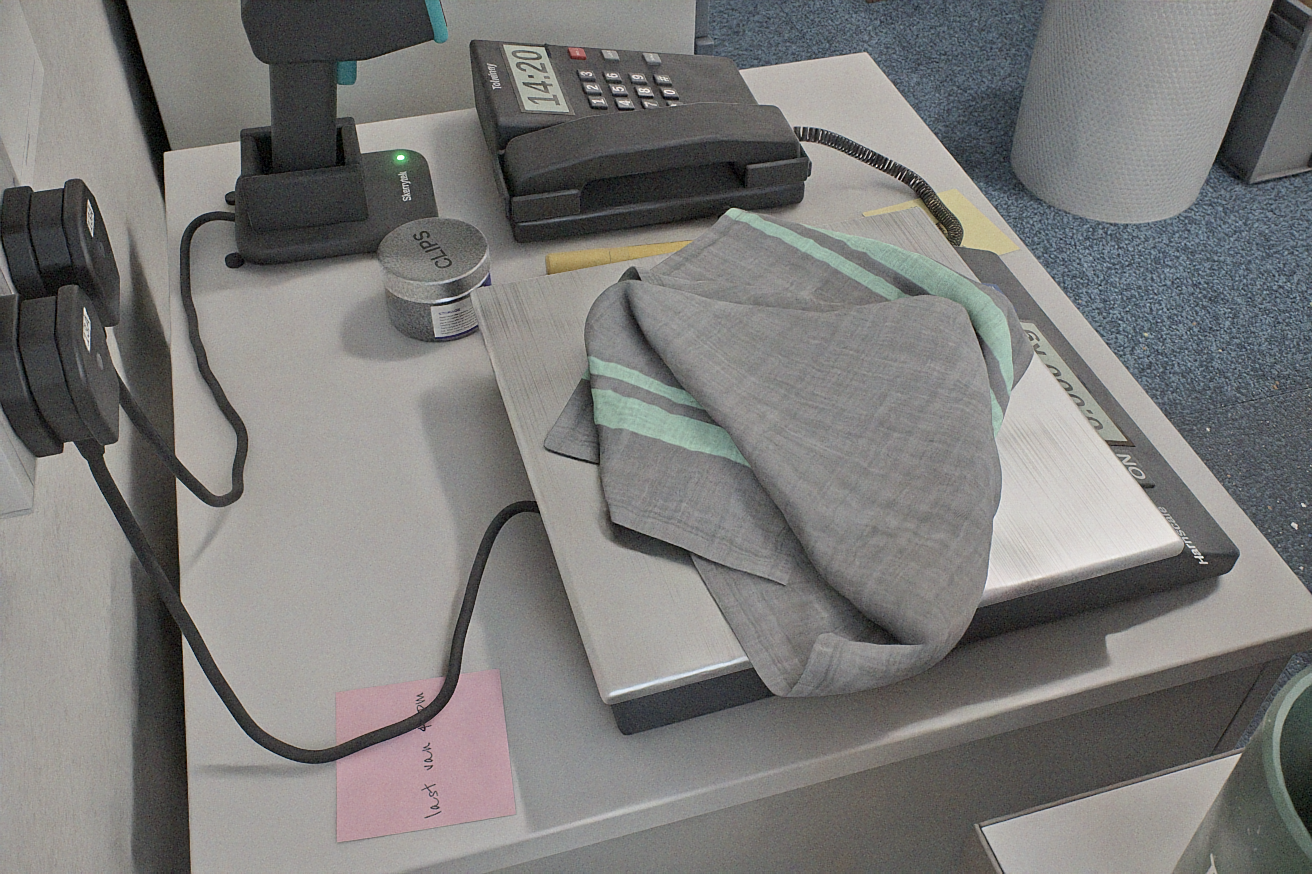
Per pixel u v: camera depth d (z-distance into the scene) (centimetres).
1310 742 34.9
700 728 57.8
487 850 53.7
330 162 80.6
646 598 55.5
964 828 67.8
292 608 62.3
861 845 65.5
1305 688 31.9
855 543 55.6
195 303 78.7
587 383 64.6
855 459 58.3
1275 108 211.8
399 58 110.8
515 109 84.1
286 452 69.7
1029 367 66.4
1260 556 65.3
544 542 65.4
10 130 62.7
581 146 80.7
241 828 54.1
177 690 76.8
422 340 76.3
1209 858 33.4
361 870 52.8
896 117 94.9
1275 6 207.3
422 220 77.2
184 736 76.1
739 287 68.8
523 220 81.3
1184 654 61.0
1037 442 62.5
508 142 83.9
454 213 85.7
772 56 253.3
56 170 72.5
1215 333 194.7
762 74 99.2
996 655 60.8
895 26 262.7
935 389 60.1
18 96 65.8
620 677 52.6
